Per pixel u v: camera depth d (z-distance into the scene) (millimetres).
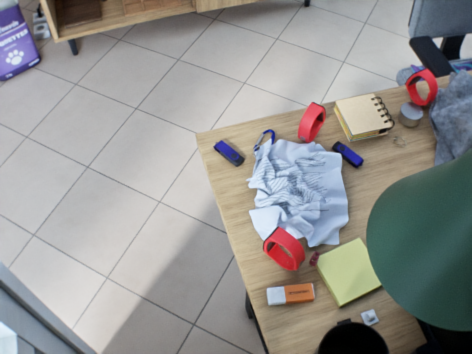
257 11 2149
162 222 1537
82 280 1420
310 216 671
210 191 1603
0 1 1742
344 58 1974
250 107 1813
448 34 1229
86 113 1798
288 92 1858
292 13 2143
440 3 1122
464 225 251
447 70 986
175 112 1798
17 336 737
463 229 252
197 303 1386
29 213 1549
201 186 1614
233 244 680
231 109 1807
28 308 801
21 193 1594
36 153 1691
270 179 725
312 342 600
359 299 632
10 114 1800
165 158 1678
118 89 1868
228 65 1942
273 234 620
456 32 1226
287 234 618
